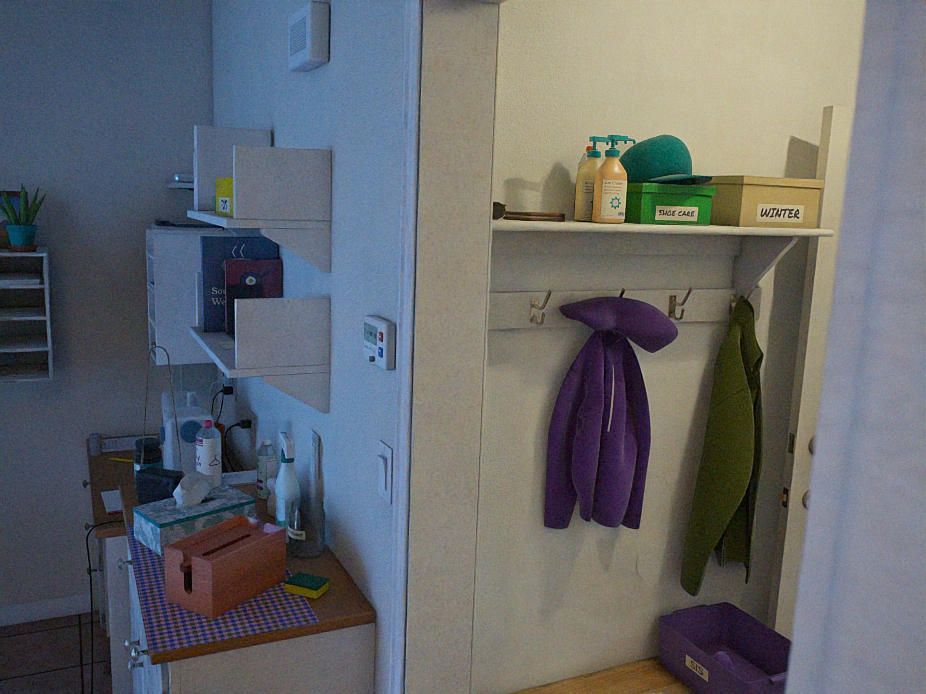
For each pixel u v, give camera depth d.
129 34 3.171
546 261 2.051
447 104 1.447
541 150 1.991
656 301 2.196
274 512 2.230
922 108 0.253
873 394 0.273
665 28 2.081
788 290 2.419
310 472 2.205
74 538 3.408
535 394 2.106
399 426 1.556
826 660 0.297
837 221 2.216
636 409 2.155
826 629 0.298
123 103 3.204
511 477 2.119
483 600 2.149
